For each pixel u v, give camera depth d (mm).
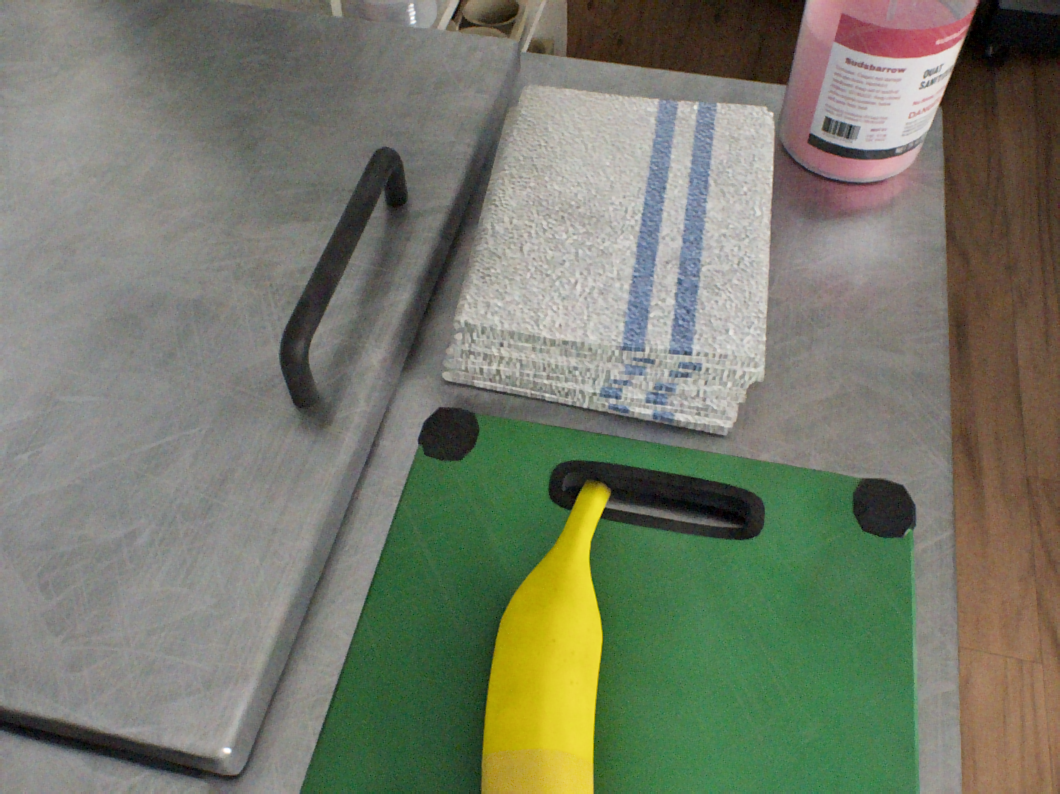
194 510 419
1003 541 1443
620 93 636
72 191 541
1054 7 1891
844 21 508
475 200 575
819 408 484
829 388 491
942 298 527
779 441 472
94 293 495
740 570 418
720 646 397
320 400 454
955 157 1959
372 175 487
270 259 509
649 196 507
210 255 511
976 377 1626
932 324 516
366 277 500
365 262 507
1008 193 1895
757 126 540
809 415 481
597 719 380
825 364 500
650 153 527
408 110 582
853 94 533
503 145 556
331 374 463
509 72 612
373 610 408
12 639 385
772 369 499
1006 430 1562
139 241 517
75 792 350
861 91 530
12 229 523
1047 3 1888
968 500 1485
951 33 505
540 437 459
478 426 463
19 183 545
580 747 346
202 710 367
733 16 2260
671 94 635
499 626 403
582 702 355
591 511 405
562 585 376
